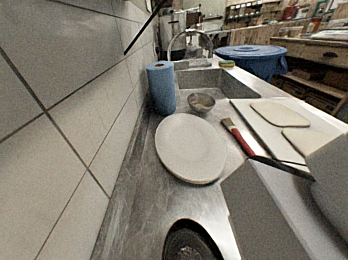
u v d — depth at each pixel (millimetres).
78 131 125
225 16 3893
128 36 306
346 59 921
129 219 210
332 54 989
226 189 89
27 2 88
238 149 296
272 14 3654
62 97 110
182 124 382
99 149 158
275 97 456
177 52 879
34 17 92
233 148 301
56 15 110
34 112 87
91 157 142
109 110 189
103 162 164
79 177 122
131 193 227
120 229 177
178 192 237
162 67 385
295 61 1651
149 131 395
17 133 77
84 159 131
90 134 143
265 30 3401
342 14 1922
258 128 327
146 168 288
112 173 185
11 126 74
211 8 3877
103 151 166
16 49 79
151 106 505
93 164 144
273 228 57
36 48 91
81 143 128
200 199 222
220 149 279
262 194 65
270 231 57
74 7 132
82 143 130
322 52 1062
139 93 371
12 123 75
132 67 321
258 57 1078
